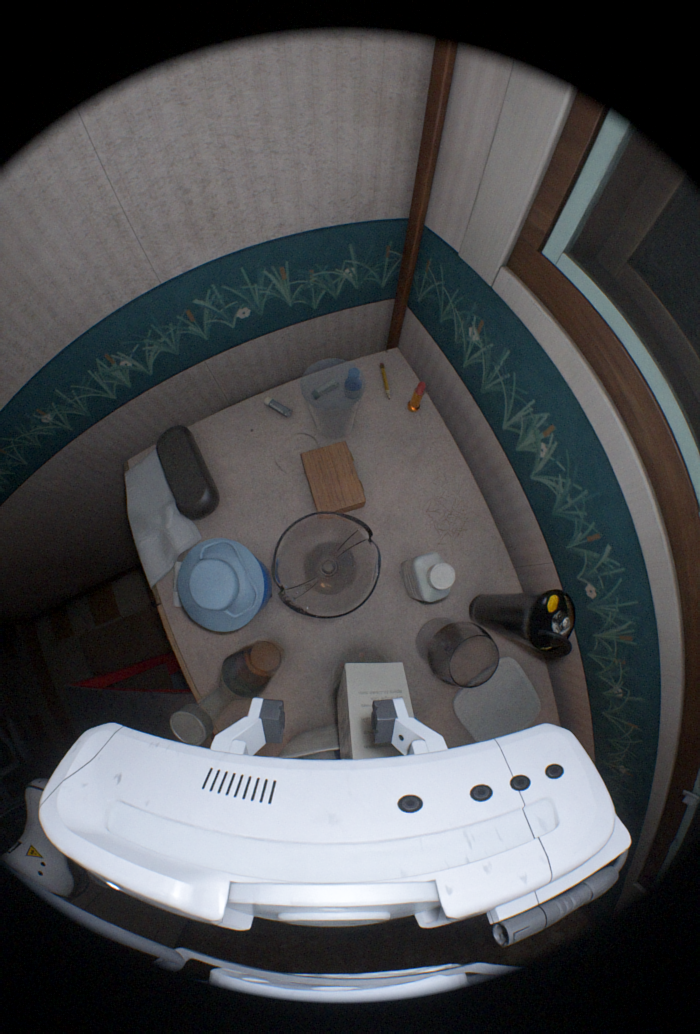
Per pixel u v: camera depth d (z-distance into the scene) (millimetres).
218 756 86
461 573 451
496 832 51
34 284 156
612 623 296
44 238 113
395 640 433
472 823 57
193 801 63
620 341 167
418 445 489
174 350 418
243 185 201
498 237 212
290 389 508
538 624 268
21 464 393
